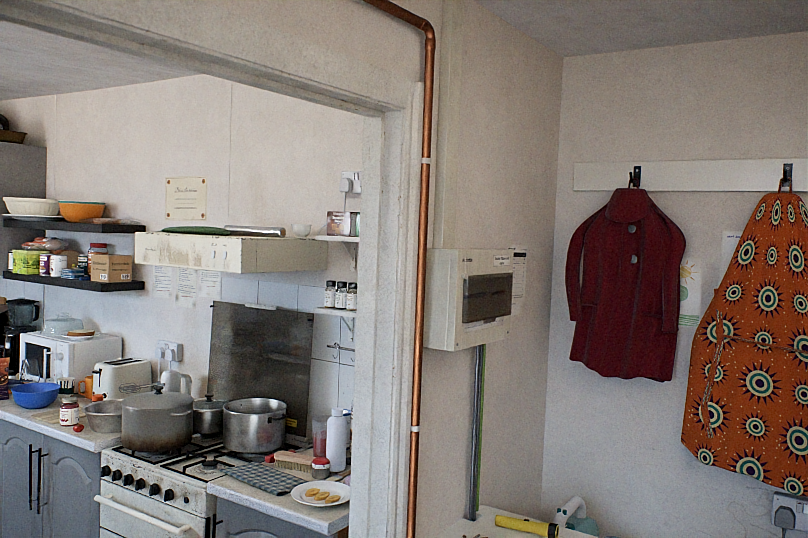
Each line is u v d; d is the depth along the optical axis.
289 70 1.180
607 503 2.184
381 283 1.523
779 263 1.825
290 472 2.426
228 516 2.304
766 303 1.851
